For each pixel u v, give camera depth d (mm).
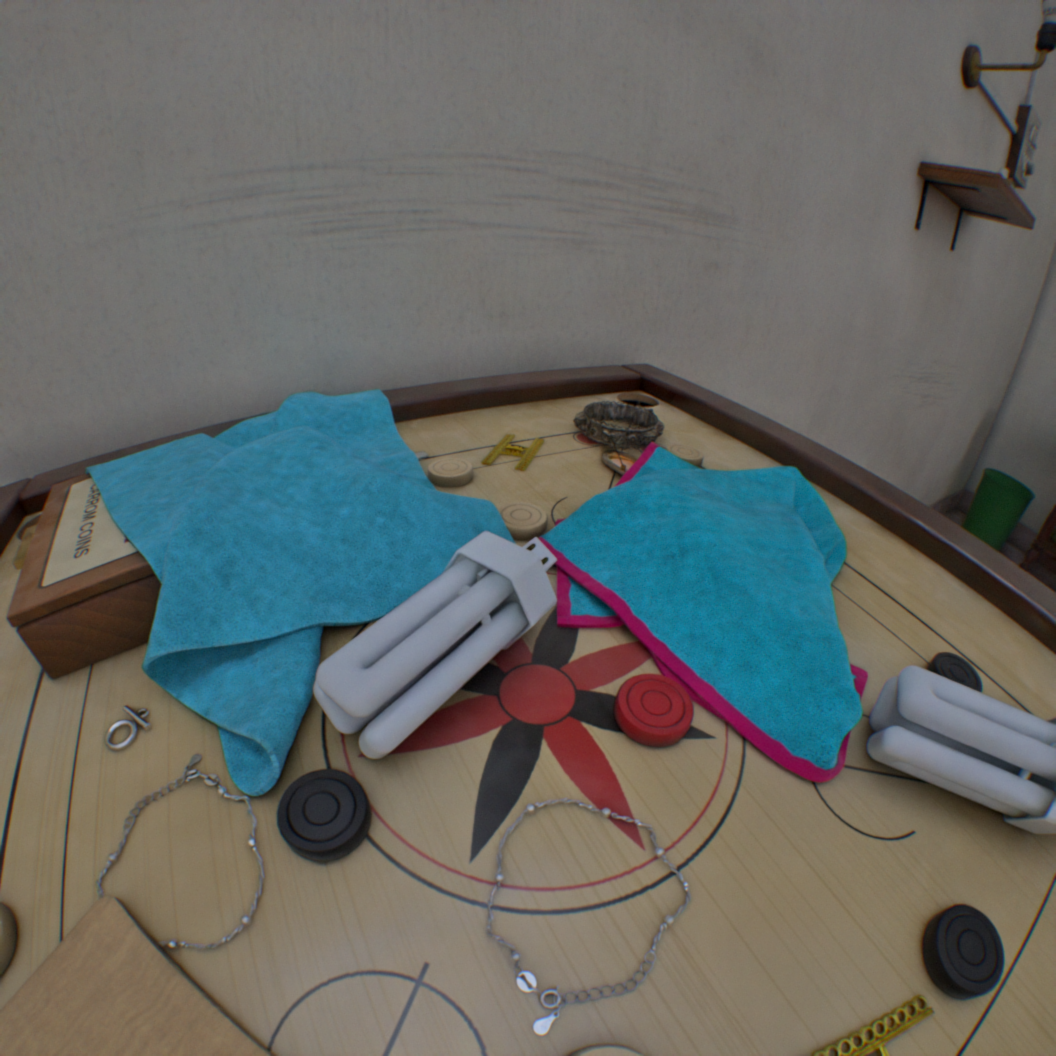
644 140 413
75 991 88
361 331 431
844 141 489
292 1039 94
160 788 149
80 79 201
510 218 421
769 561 217
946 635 214
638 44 341
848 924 113
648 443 374
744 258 554
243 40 237
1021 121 566
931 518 279
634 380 502
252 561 206
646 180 443
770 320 637
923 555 275
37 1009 80
